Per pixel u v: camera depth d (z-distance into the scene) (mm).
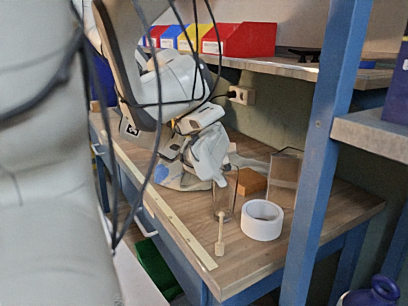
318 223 441
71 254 159
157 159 1047
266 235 637
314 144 393
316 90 372
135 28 349
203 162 561
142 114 472
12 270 137
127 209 1995
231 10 1234
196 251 609
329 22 338
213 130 663
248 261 585
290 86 1034
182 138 728
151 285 585
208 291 624
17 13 117
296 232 459
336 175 941
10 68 119
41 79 131
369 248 890
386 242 838
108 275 169
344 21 322
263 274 581
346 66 338
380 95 722
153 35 1526
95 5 335
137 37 362
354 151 868
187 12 1559
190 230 674
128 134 740
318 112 377
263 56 1019
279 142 1141
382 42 738
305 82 973
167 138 759
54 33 135
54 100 140
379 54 751
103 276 163
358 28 325
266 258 593
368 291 486
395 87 326
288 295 509
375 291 476
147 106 471
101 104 176
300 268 467
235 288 543
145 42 1554
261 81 1160
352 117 357
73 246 167
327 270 1057
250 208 703
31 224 171
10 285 131
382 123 335
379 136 315
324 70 356
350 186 881
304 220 438
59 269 145
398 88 323
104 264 175
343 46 329
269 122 1168
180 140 724
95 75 167
